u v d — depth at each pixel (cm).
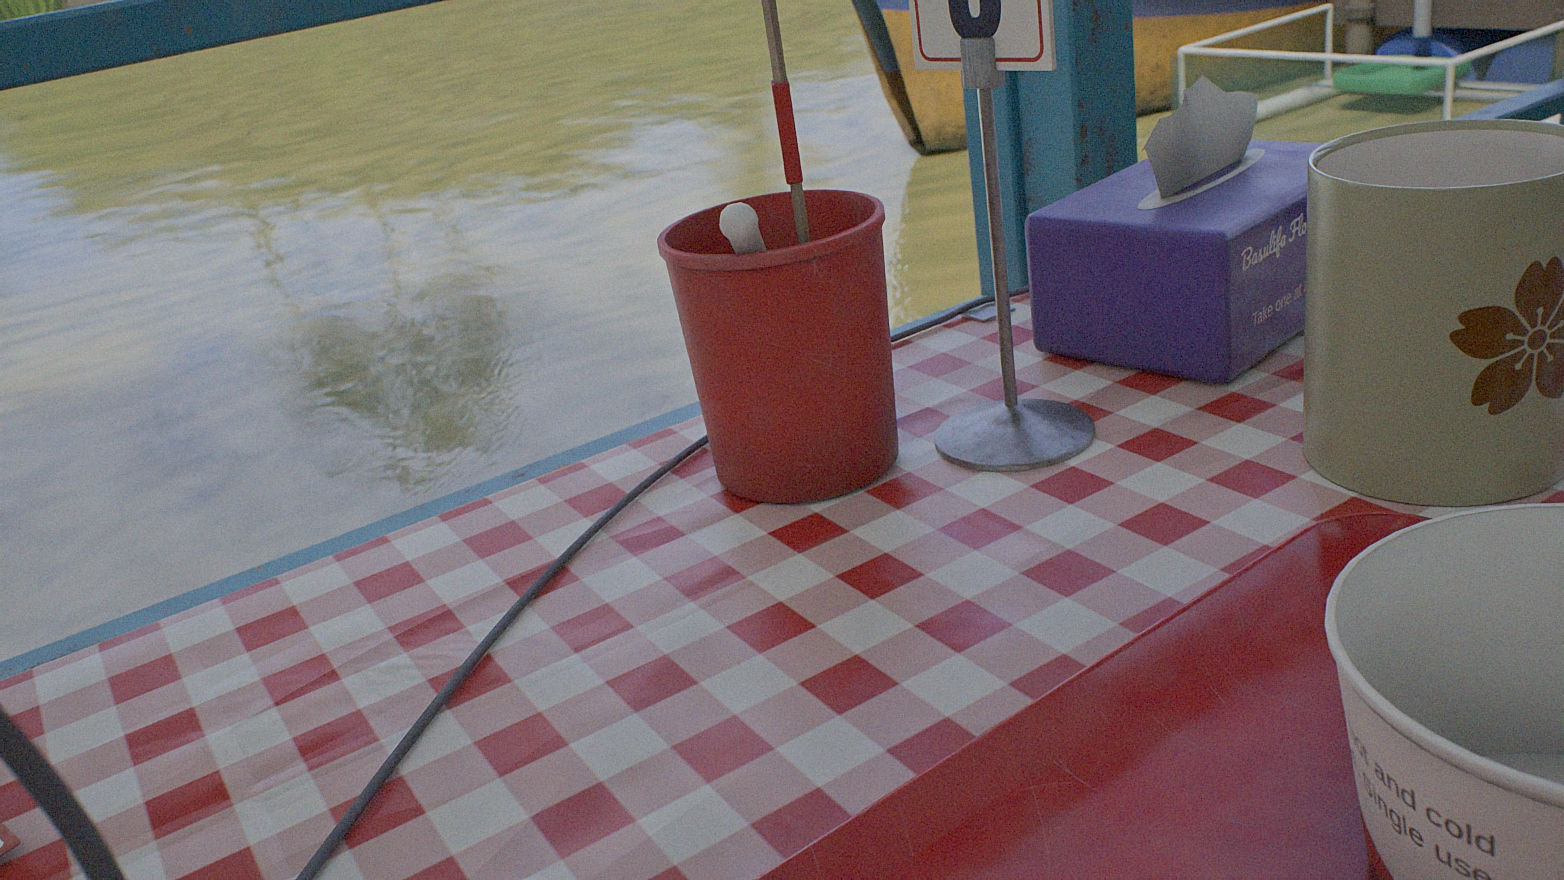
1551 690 34.8
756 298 52.5
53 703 51.3
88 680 52.5
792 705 44.0
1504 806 25.7
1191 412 59.6
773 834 38.4
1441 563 33.9
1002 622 46.5
